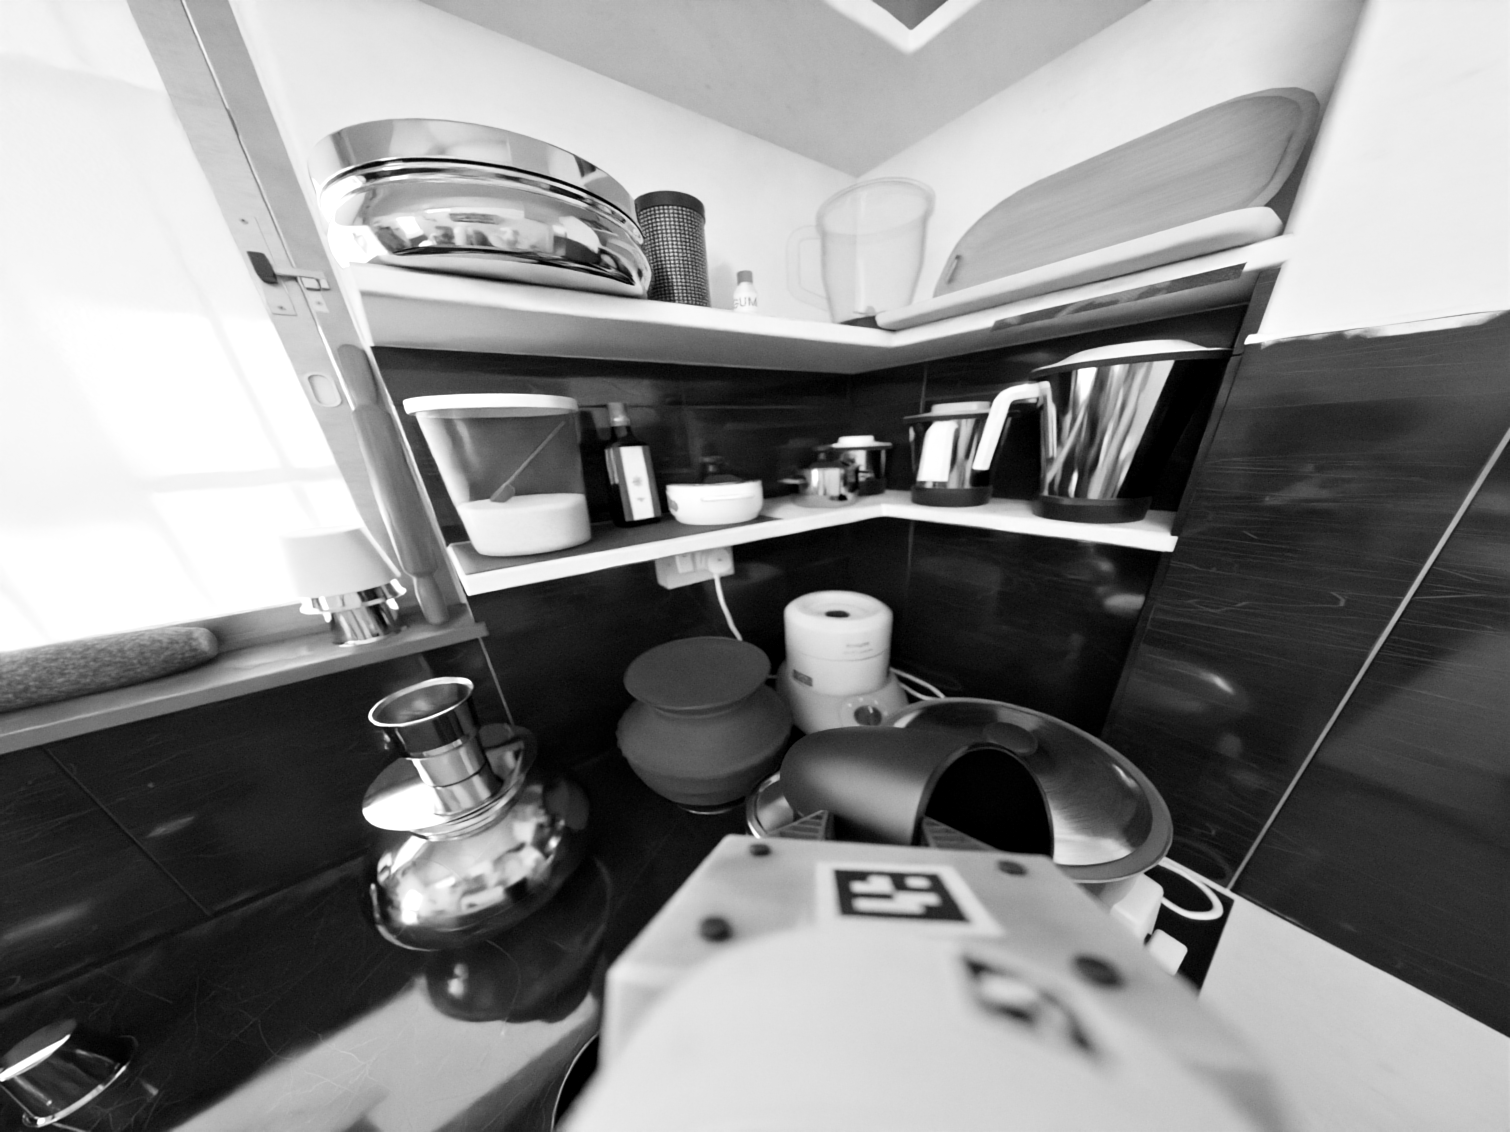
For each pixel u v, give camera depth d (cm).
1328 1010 39.8
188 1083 33.5
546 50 40.5
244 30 36.1
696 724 49.4
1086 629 57.4
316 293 43.1
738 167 53.5
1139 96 40.6
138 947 43.1
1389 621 30.5
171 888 43.2
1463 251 24.8
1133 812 35.1
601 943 41.6
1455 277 25.2
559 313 33.5
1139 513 42.7
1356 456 29.5
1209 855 43.1
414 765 38.7
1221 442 34.1
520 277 30.7
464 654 52.0
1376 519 29.6
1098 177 43.4
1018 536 60.6
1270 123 34.3
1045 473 45.4
